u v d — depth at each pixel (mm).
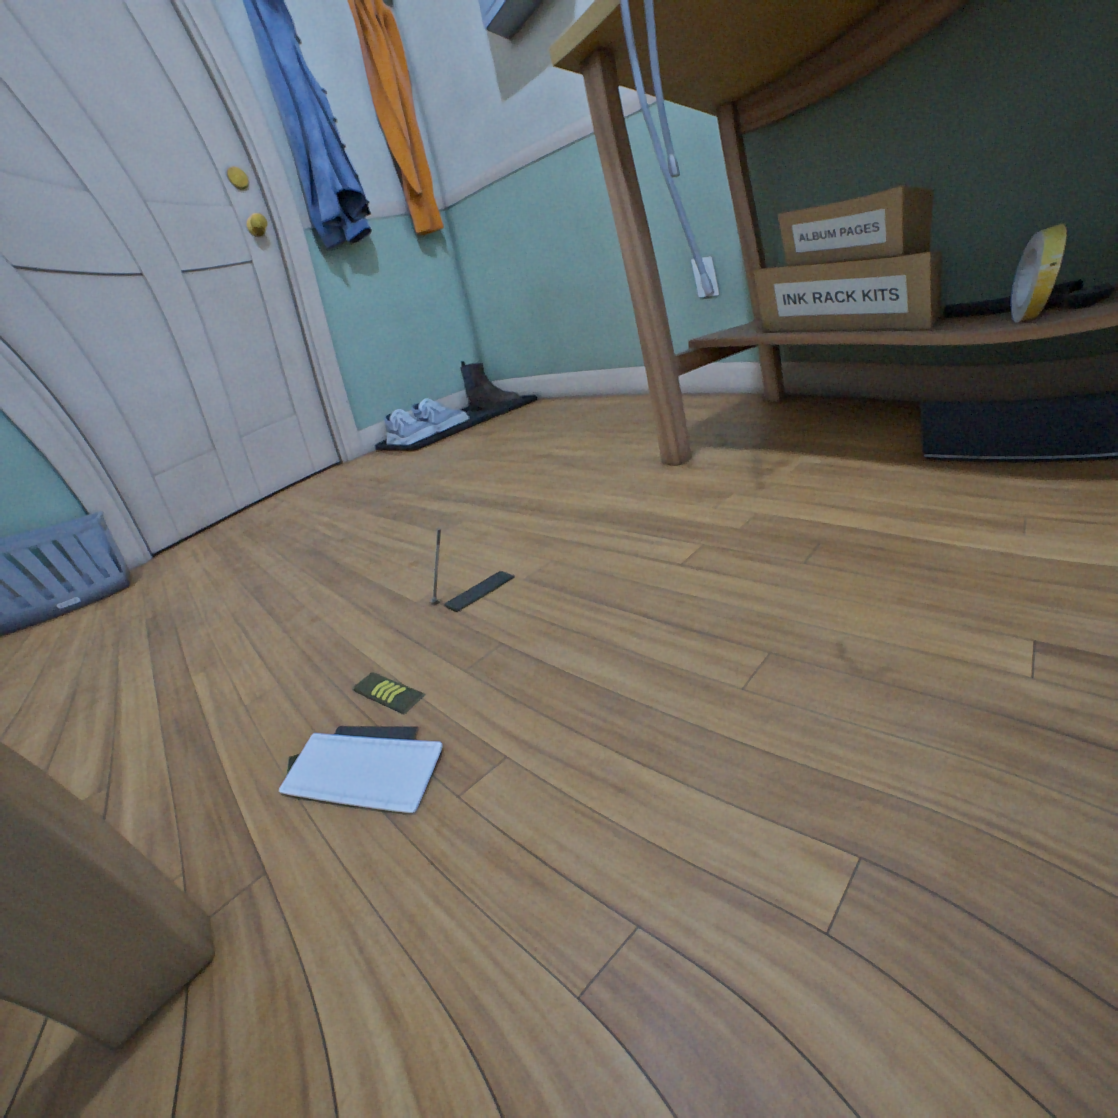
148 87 1302
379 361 1926
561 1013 245
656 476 1004
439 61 1622
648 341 949
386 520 1130
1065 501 593
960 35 848
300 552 1082
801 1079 208
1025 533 550
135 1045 284
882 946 240
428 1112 224
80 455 1254
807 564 620
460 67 1573
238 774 475
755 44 812
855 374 1232
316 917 321
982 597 471
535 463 1258
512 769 436
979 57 843
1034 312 657
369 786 434
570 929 292
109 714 632
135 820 439
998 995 221
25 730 645
